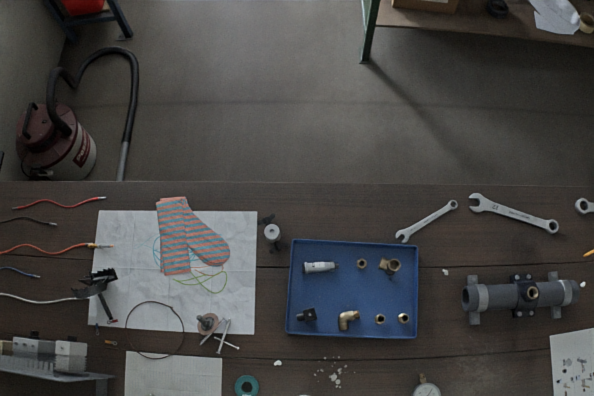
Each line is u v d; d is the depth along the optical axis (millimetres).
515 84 2212
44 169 1841
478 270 1059
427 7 2076
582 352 980
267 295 1049
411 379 980
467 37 2310
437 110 2160
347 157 2083
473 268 1061
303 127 2136
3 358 792
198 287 1056
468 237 1086
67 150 1812
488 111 2158
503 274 1054
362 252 1076
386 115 2152
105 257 1080
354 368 991
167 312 1036
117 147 2119
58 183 1148
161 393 974
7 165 1878
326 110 2164
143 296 1049
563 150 2087
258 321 1030
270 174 2061
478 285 986
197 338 1017
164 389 977
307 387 979
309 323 1024
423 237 1089
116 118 2172
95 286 951
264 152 2097
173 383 982
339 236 1093
